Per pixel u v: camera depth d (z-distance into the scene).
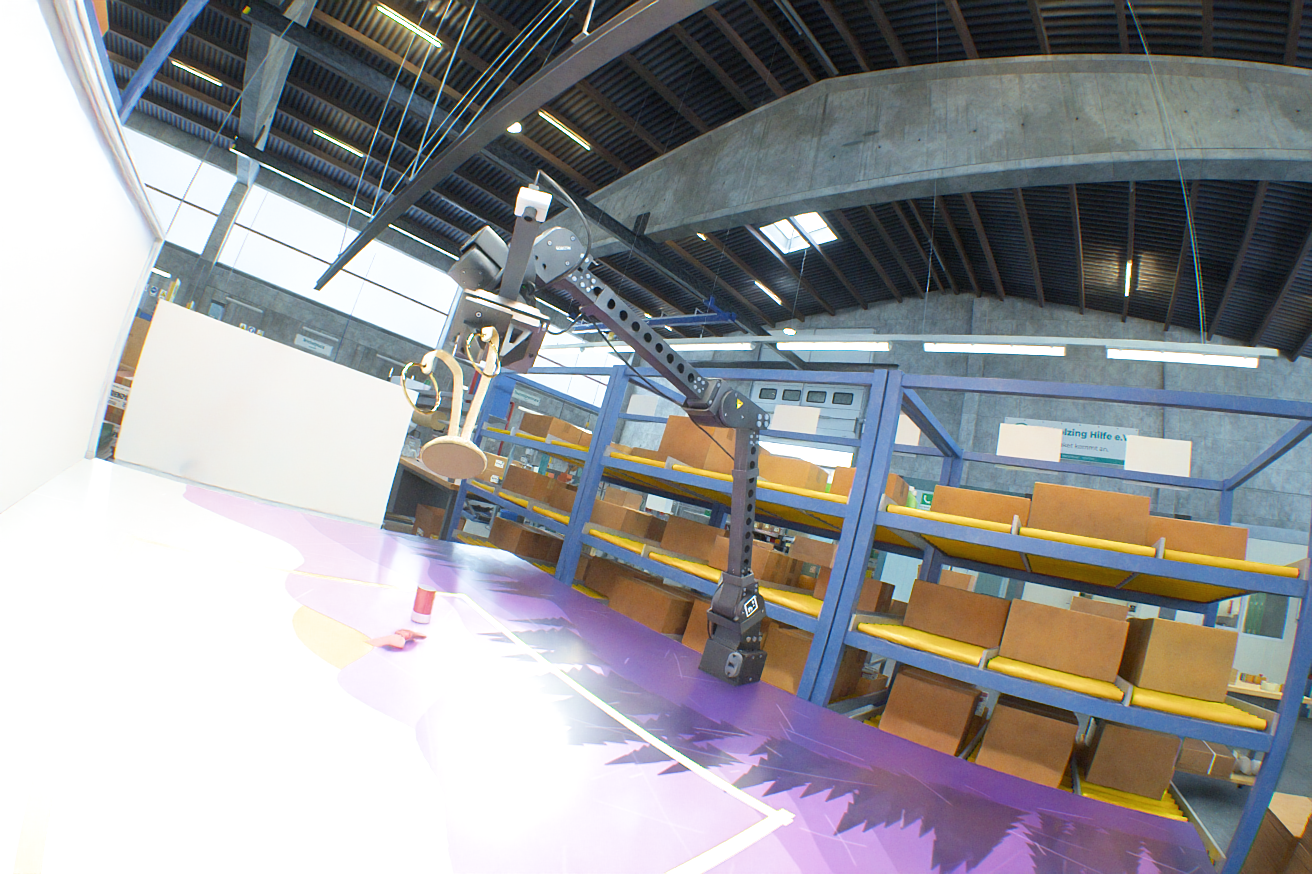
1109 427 10.767
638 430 22.929
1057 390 1.217
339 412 1.795
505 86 9.613
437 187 13.470
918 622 1.769
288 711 0.395
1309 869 0.446
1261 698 1.636
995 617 1.586
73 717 0.214
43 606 0.298
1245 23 2.984
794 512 2.393
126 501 0.687
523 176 8.927
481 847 0.321
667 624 2.284
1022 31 5.553
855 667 2.014
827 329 17.716
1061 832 0.436
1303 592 0.631
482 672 0.678
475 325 0.548
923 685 1.539
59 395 0.546
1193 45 3.846
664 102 10.066
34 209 0.300
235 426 1.511
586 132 11.205
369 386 1.874
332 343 14.962
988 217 10.635
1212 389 8.937
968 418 13.489
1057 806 0.509
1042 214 9.471
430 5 7.720
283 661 0.482
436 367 17.268
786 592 2.066
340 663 0.541
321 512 1.769
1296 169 3.018
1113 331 11.150
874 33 7.122
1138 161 4.473
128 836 0.161
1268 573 0.727
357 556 1.029
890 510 1.510
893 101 7.496
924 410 1.789
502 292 0.587
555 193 9.439
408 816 0.326
